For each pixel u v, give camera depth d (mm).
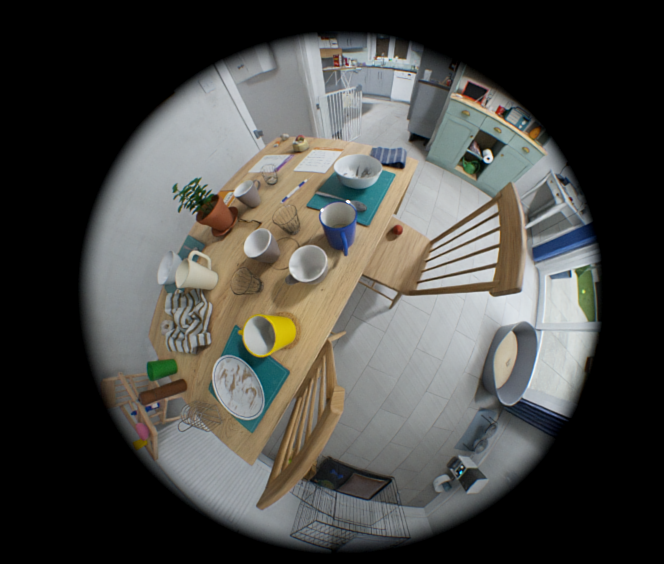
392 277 625
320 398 275
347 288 326
